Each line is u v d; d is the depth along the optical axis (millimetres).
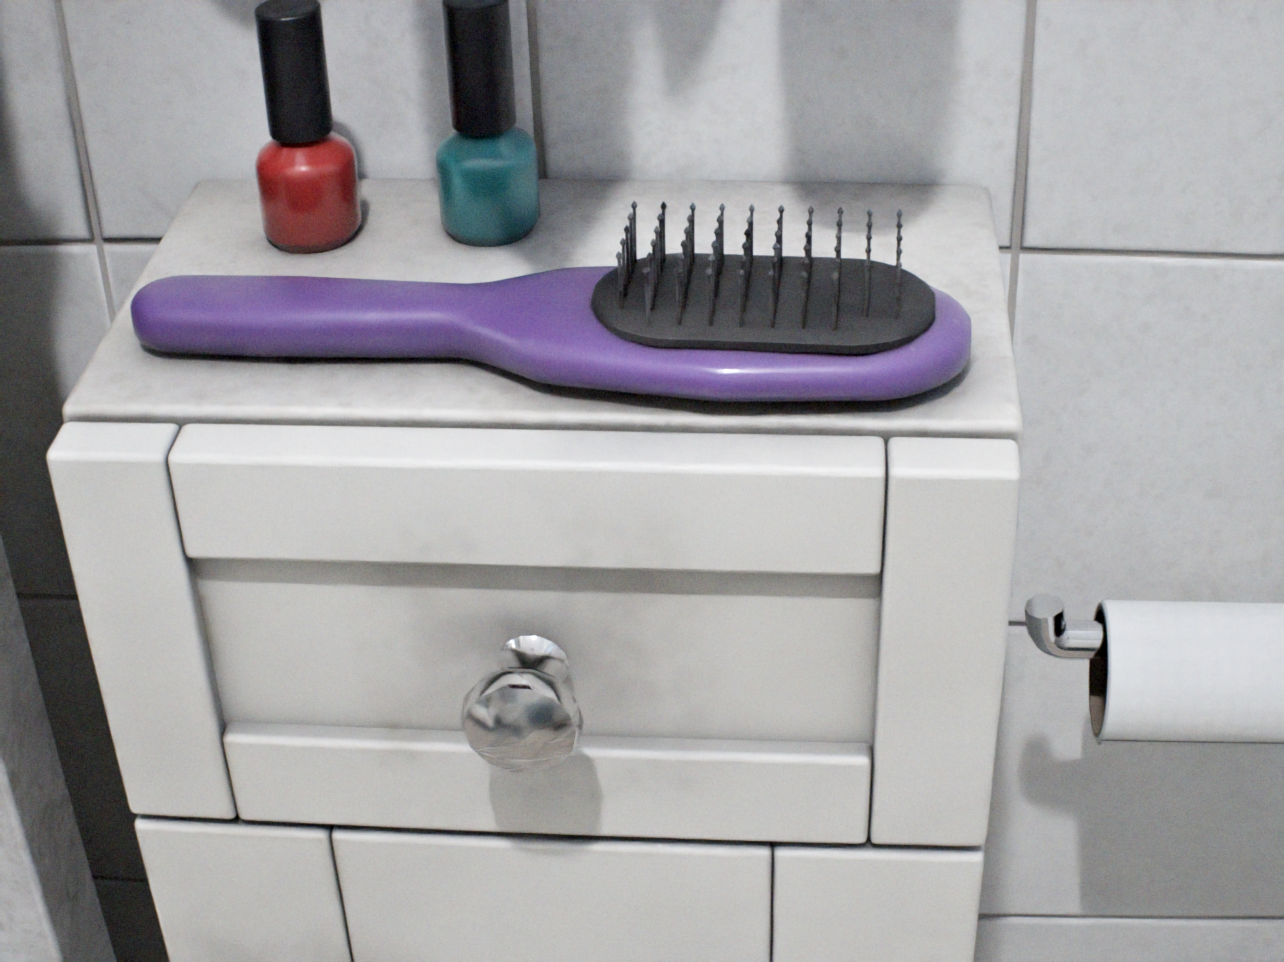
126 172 666
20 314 700
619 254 525
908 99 633
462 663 567
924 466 514
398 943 624
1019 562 731
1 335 706
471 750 576
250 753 583
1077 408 693
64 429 538
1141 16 611
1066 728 773
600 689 568
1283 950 836
